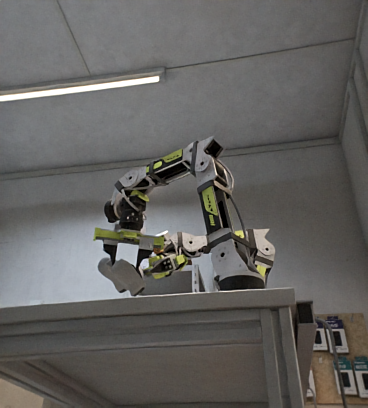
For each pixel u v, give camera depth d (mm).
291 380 713
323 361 2832
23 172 4103
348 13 2794
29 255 3637
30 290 3473
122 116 3504
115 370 1135
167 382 1238
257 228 3391
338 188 3443
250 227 3406
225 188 1124
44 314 834
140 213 1258
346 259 3151
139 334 792
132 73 3124
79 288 3405
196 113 3469
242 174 3665
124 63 3090
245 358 1036
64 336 828
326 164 3570
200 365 1092
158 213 3619
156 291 3193
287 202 3459
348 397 2715
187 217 3551
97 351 823
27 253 3650
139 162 3898
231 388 1287
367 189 2969
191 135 3675
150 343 782
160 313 805
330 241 3238
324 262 3167
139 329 808
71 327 822
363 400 2696
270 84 3234
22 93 3276
